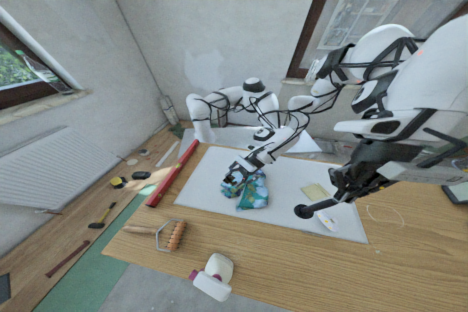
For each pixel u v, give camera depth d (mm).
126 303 870
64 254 1038
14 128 911
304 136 1089
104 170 1466
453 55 143
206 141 968
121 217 1245
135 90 1642
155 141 2024
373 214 602
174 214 587
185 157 774
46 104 985
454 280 450
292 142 447
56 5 931
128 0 1207
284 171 767
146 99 1824
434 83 156
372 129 180
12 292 890
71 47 1051
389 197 663
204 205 617
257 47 1309
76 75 1121
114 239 516
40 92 1052
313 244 516
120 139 1637
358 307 403
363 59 328
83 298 881
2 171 860
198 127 848
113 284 930
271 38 1230
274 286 432
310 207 385
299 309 398
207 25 1244
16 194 941
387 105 195
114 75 1384
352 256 491
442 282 446
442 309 403
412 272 462
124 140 1690
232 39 1295
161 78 1820
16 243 1068
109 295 894
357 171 238
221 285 263
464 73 142
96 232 1149
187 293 907
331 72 448
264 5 1067
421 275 457
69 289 909
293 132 439
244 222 568
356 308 401
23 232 1087
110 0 1191
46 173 1053
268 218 581
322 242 521
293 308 399
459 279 452
